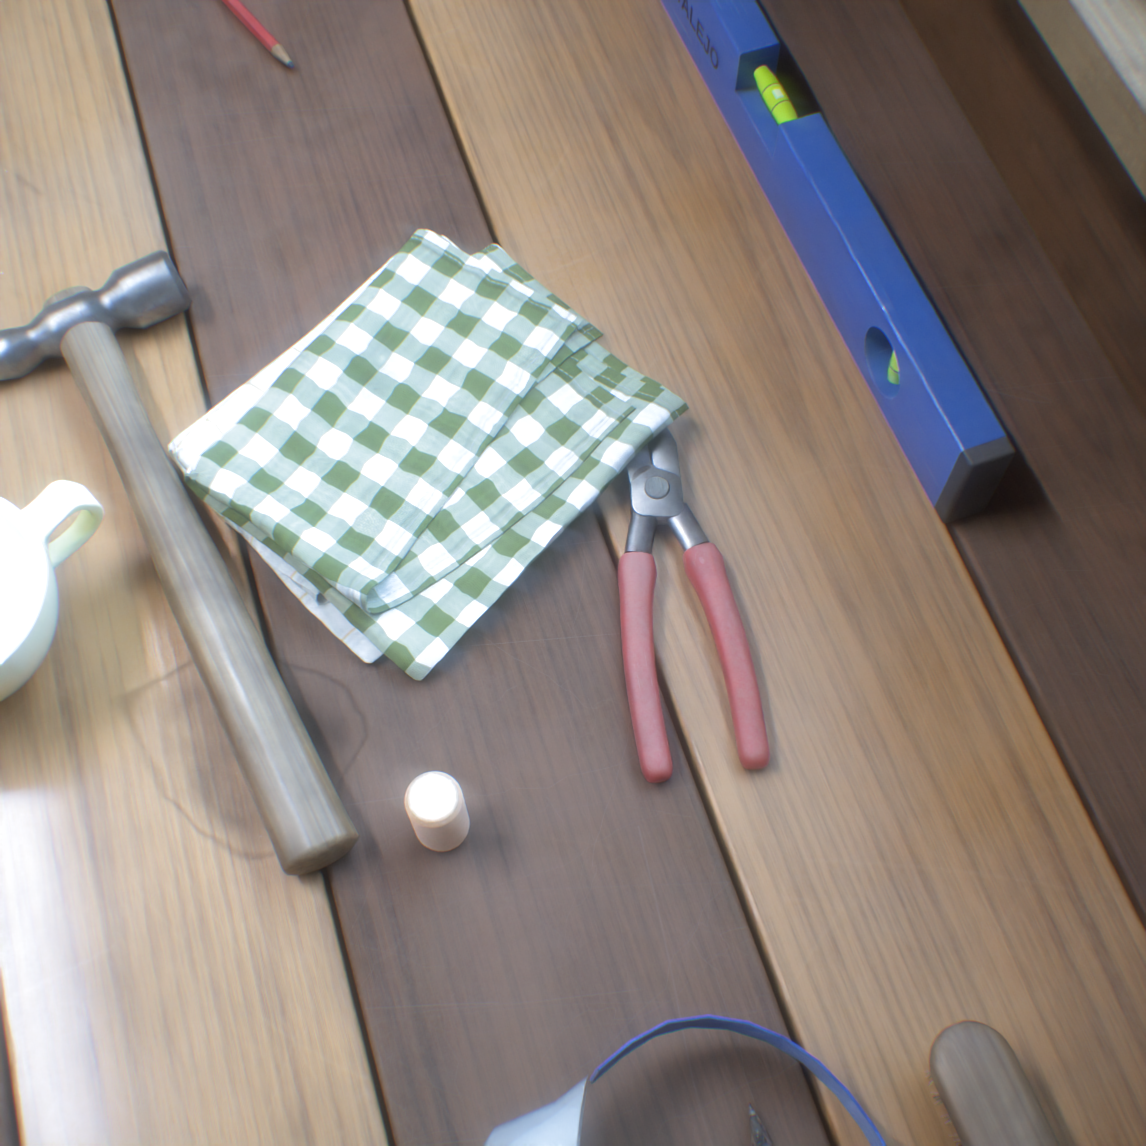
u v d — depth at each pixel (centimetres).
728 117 72.0
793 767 57.8
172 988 54.4
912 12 74.8
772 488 63.4
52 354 65.7
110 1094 52.7
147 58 75.3
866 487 63.4
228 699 57.0
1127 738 58.2
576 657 60.0
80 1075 53.0
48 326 64.9
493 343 64.9
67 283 68.9
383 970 54.5
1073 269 66.6
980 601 60.9
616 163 71.7
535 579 61.6
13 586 60.6
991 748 58.0
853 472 63.7
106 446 64.9
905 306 61.2
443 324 65.4
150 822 57.2
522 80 74.2
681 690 59.3
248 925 55.4
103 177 71.8
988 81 69.2
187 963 54.8
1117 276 63.2
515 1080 52.7
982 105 70.5
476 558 60.9
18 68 75.1
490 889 55.8
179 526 60.4
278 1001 54.1
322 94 74.0
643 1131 51.9
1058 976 54.1
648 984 54.1
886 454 64.1
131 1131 52.2
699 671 59.7
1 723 59.1
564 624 60.7
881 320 61.7
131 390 63.9
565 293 68.2
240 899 55.8
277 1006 54.0
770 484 63.5
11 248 69.9
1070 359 66.2
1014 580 61.3
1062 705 58.8
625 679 58.8
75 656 60.4
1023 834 56.5
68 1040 53.6
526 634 60.5
